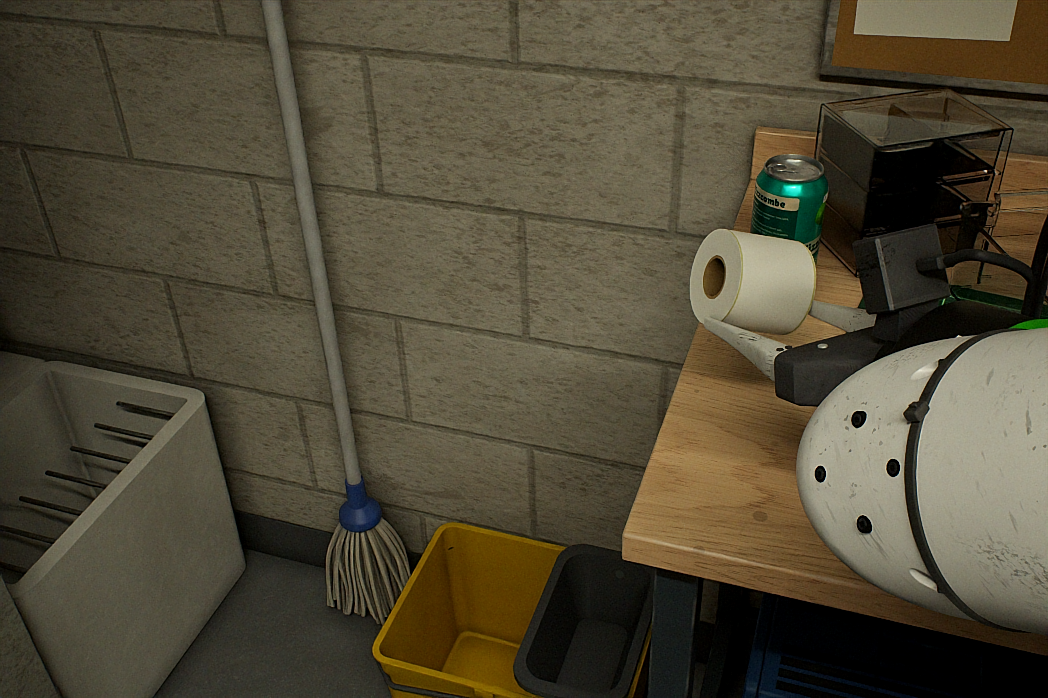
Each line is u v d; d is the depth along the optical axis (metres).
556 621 1.536
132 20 1.389
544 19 1.202
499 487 1.674
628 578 1.577
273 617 1.859
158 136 1.489
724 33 1.144
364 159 1.395
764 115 1.182
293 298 1.584
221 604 1.887
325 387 1.673
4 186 1.649
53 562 1.440
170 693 1.737
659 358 1.424
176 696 1.732
